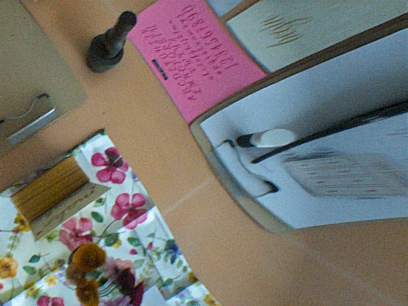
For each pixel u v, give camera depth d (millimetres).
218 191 470
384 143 469
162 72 482
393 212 464
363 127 471
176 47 485
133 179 469
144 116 478
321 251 465
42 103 475
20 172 471
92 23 489
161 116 478
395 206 464
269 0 488
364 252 466
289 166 465
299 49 483
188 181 471
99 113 478
